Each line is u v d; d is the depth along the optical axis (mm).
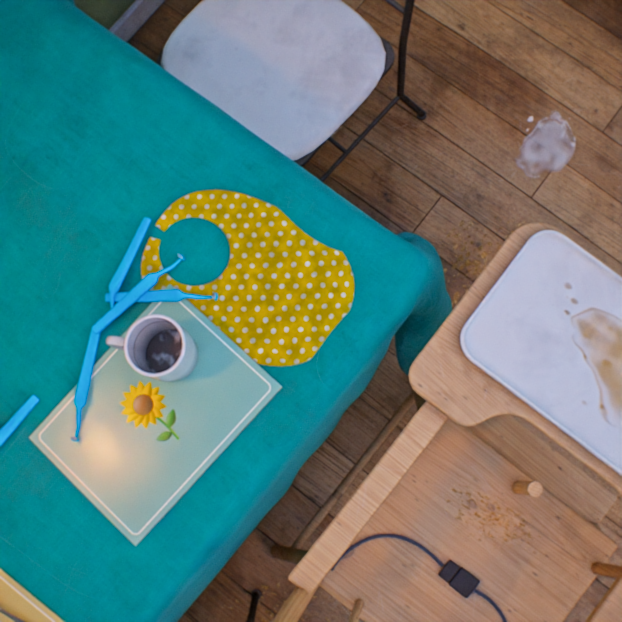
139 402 1158
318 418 1151
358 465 1669
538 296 1108
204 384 1156
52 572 1124
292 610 974
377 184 1989
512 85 2017
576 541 1227
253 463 1126
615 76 2004
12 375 1184
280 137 1540
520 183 1966
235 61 1574
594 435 1067
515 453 1508
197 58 1581
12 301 1206
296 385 1148
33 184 1240
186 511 1127
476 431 1521
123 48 1272
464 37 2050
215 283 1187
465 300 1118
